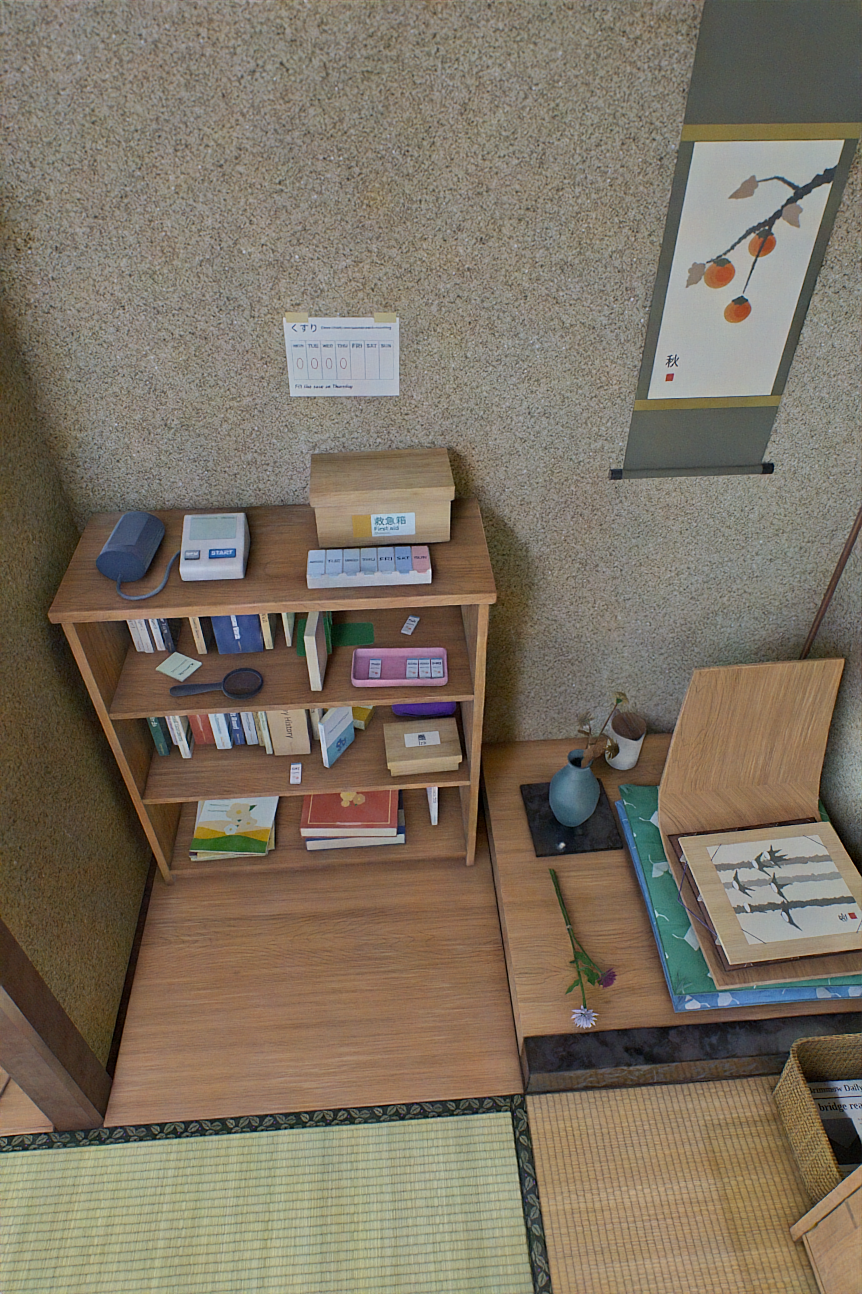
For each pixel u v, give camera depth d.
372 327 1.500
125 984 1.874
